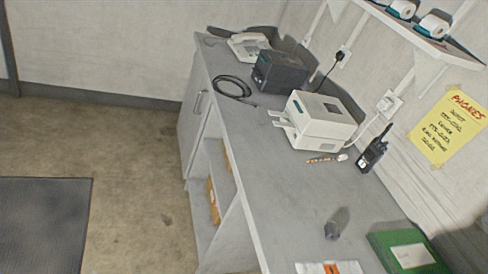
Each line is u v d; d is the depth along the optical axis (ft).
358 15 4.064
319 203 2.825
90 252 4.110
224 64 4.364
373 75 3.742
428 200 2.966
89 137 5.632
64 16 5.064
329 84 4.523
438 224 2.859
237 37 4.832
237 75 4.242
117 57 5.803
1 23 4.826
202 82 4.589
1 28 4.874
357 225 2.779
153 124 6.536
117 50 5.706
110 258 4.141
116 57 5.797
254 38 4.945
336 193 3.027
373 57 3.764
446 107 2.869
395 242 2.691
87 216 4.455
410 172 3.170
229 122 3.307
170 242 4.625
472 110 2.661
